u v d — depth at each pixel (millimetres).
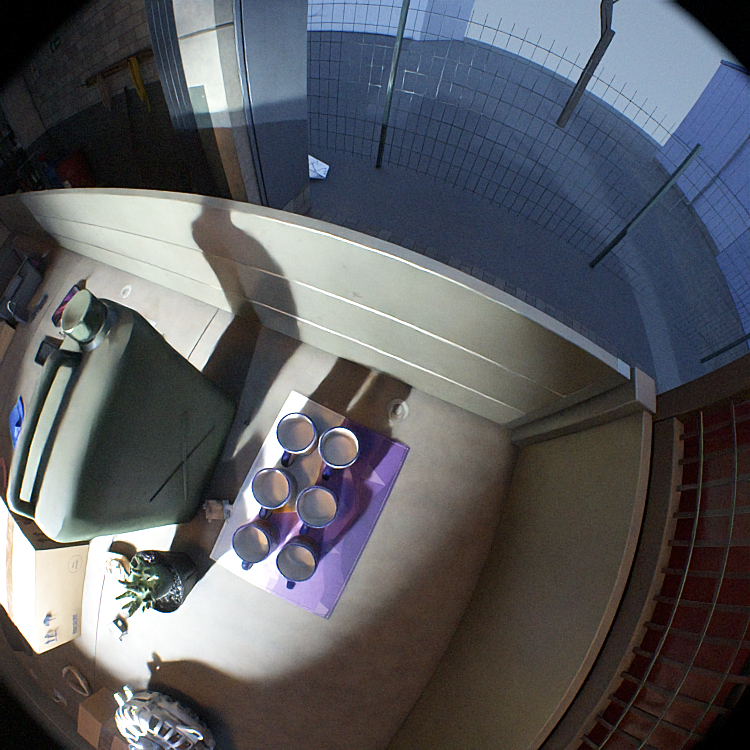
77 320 210
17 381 544
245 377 691
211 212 378
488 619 470
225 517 554
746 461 171
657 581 211
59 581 318
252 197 1406
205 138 989
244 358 706
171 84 665
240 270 521
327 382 713
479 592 561
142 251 574
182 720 265
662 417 319
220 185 1309
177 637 441
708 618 100
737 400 187
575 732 131
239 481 611
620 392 377
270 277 511
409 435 696
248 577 537
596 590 277
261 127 1086
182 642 439
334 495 544
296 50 834
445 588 583
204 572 524
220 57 555
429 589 580
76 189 377
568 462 496
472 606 552
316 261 424
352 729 407
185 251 515
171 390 378
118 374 258
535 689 241
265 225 379
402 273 384
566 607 310
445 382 641
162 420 370
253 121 1009
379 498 637
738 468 183
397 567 592
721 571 121
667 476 271
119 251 617
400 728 415
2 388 513
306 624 519
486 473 686
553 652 270
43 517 171
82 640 329
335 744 376
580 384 432
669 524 238
